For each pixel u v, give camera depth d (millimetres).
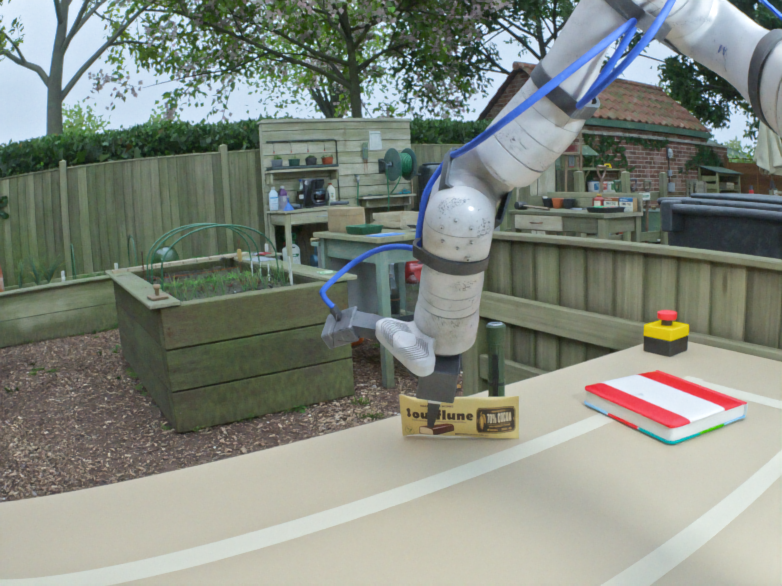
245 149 6720
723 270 1245
